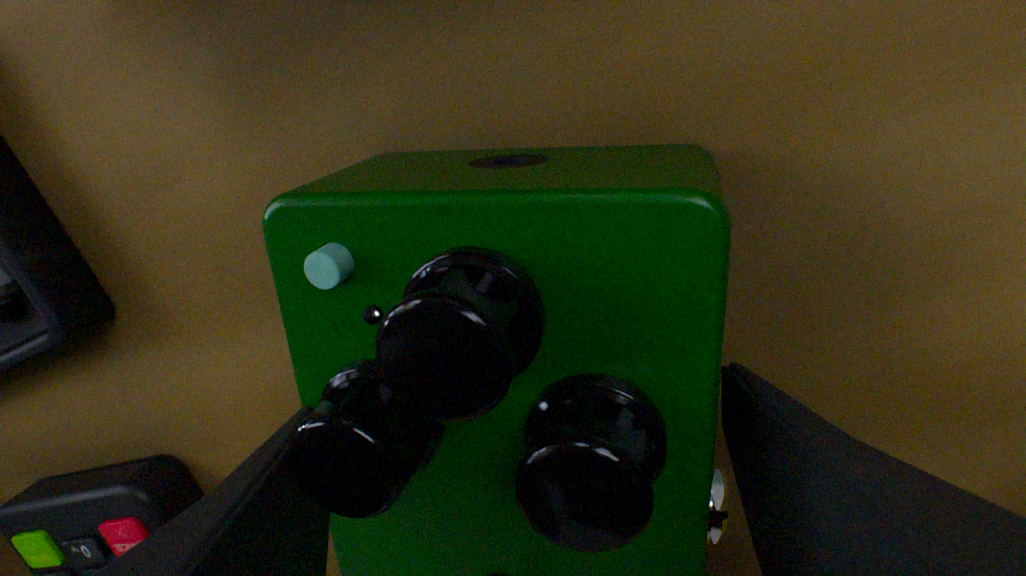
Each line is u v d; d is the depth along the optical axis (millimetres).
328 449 83
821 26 93
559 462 74
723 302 78
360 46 113
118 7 123
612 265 79
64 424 180
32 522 176
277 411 155
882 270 104
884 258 104
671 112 104
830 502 70
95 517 167
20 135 142
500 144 113
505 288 79
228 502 77
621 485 73
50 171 144
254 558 77
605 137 108
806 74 96
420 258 86
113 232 146
